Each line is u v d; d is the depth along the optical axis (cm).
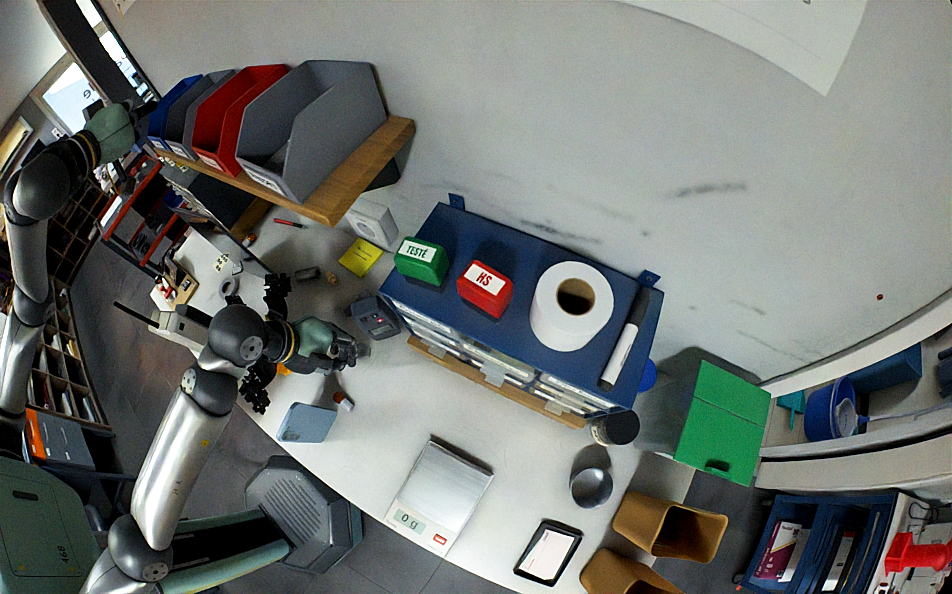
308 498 102.0
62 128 175.5
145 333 178.2
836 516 42.5
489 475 47.1
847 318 16.6
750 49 9.8
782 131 12.3
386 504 48.1
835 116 8.2
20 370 21.1
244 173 32.5
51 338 151.3
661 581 27.7
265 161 31.7
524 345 33.6
